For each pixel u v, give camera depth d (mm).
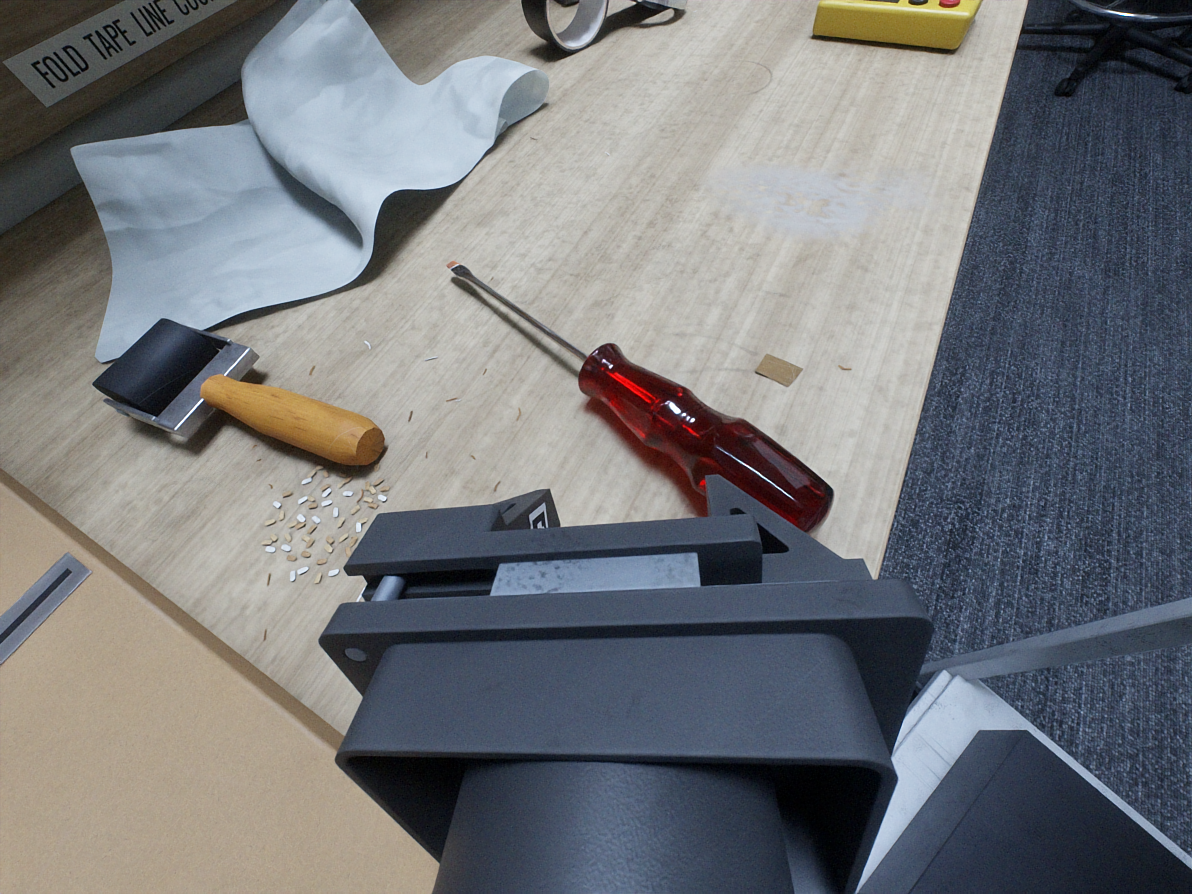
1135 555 951
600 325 260
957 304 1310
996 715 673
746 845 67
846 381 224
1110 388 1134
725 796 71
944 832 554
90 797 158
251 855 145
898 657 79
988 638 910
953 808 575
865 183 292
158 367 243
